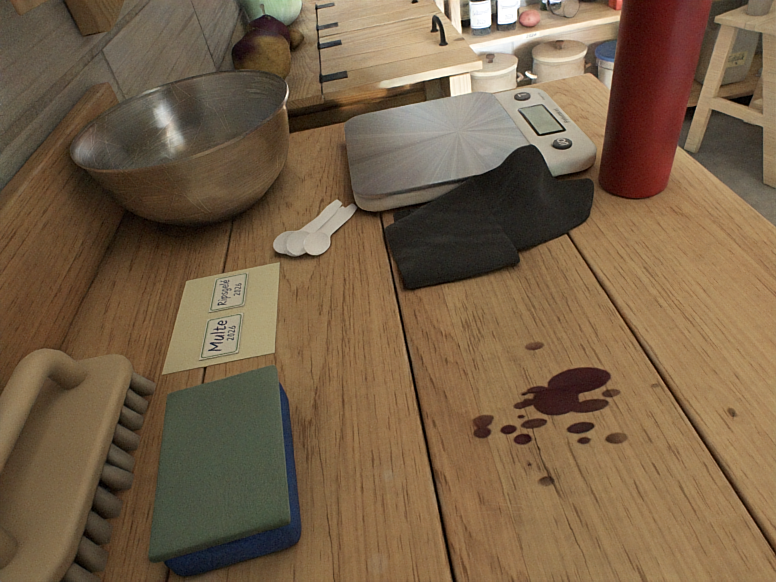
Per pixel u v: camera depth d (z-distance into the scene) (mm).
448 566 238
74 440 280
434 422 294
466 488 263
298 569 246
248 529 230
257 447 261
